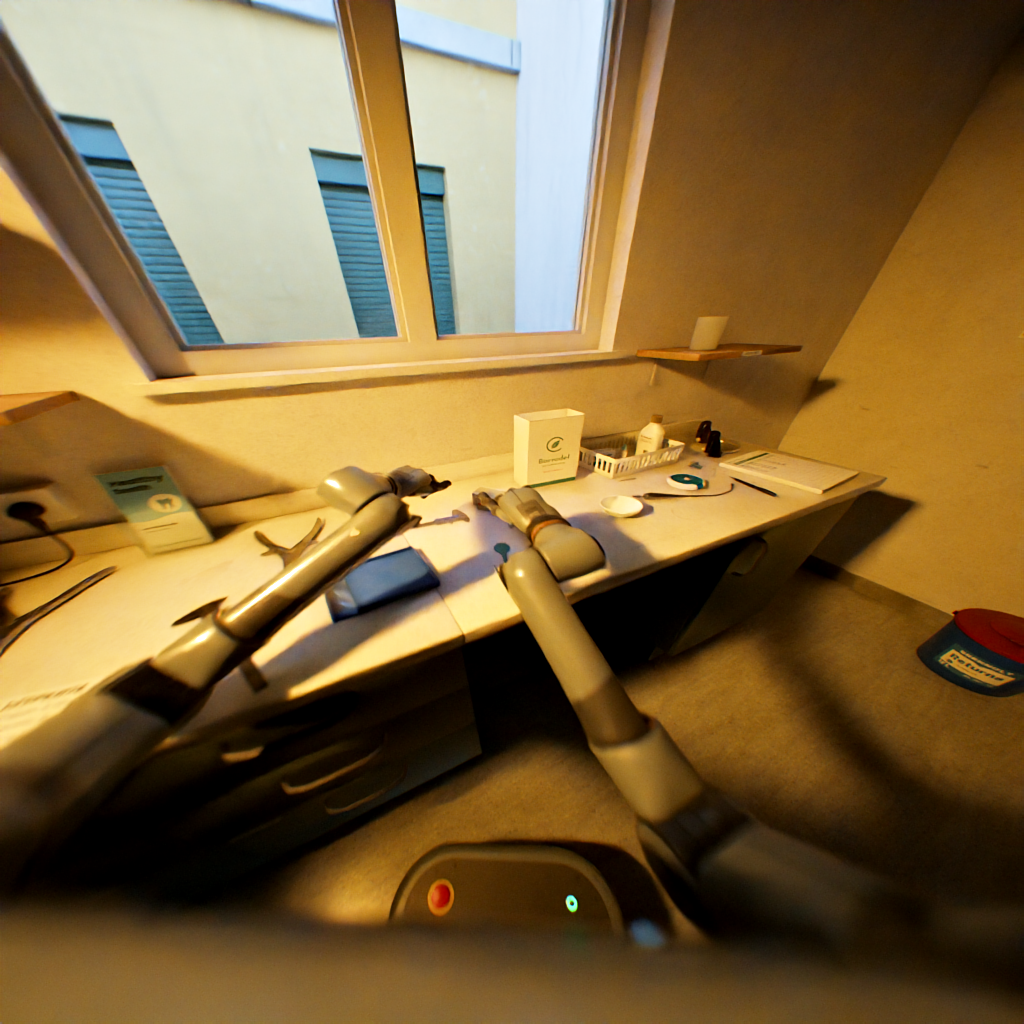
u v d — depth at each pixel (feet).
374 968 0.267
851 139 2.903
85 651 1.612
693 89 2.224
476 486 3.124
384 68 1.761
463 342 2.731
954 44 2.784
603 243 2.729
